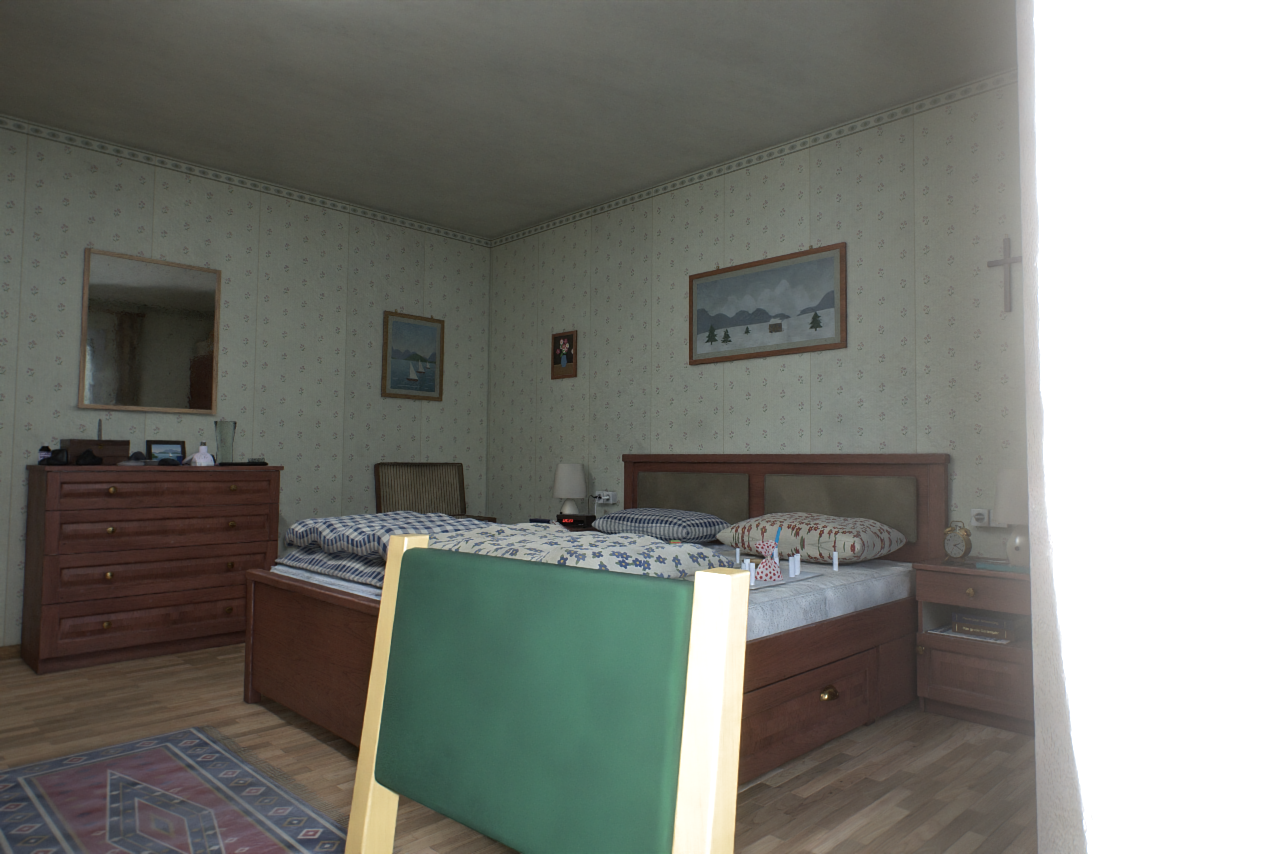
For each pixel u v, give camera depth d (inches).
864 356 139.66
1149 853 3.63
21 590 143.45
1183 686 3.47
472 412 215.81
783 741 91.50
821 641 98.07
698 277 166.39
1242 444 3.23
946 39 115.92
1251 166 3.21
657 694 20.93
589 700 22.40
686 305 169.53
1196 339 3.43
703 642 20.61
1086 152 4.00
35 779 88.09
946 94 131.15
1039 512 4.32
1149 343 3.64
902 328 134.88
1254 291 3.19
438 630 27.28
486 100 136.61
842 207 143.96
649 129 148.05
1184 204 3.49
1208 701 3.36
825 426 144.57
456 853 72.57
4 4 108.69
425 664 27.43
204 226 167.65
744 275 158.16
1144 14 3.69
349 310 190.79
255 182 175.56
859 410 139.91
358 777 29.13
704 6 107.97
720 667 20.16
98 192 153.86
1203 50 3.41
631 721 21.33
